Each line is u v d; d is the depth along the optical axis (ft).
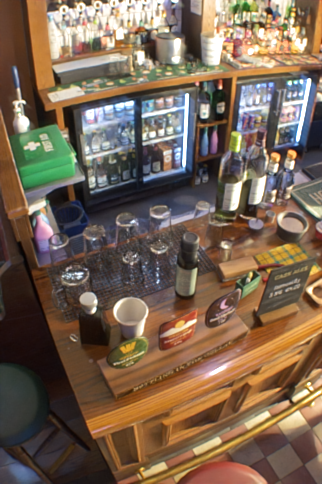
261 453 5.562
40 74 7.608
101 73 8.252
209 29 8.512
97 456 5.589
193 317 3.049
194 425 5.196
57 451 5.616
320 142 12.019
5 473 5.226
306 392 6.342
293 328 3.534
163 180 10.009
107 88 7.699
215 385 3.205
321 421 5.903
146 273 4.044
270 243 4.372
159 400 3.048
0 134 4.642
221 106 9.298
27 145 4.907
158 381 3.179
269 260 4.173
